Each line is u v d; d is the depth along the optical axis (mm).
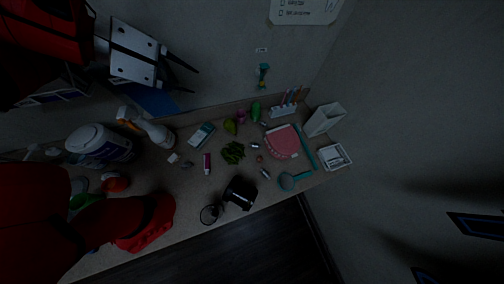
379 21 337
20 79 123
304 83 665
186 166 502
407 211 397
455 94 251
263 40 392
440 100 274
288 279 984
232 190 395
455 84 247
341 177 660
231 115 673
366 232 583
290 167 566
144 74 196
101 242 222
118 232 253
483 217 207
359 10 373
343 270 852
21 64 127
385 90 374
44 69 158
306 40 440
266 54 441
